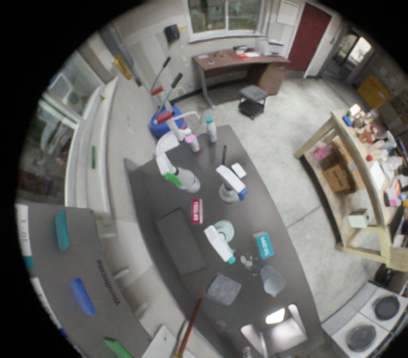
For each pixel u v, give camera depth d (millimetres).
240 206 571
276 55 1038
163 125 939
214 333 432
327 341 905
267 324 689
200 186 585
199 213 526
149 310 255
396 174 940
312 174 1543
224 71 1392
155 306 288
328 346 841
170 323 287
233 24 3493
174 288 426
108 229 275
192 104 1729
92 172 285
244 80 1809
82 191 258
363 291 1115
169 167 300
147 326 204
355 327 649
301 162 1568
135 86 803
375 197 639
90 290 87
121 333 83
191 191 529
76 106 937
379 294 777
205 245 544
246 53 1033
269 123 1664
